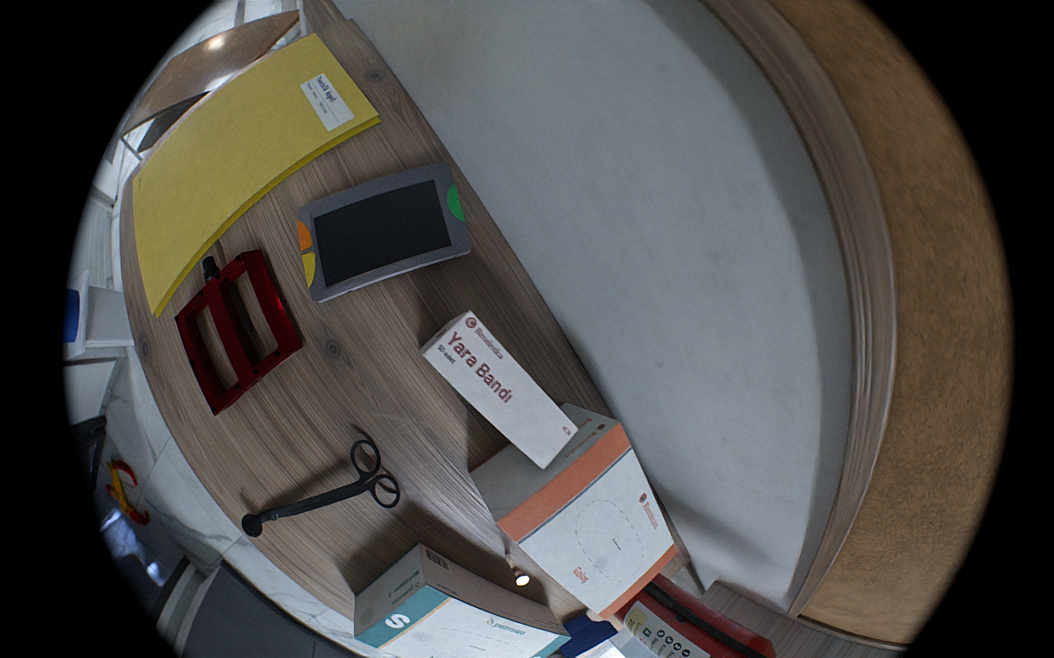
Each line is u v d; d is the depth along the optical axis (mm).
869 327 58
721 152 85
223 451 150
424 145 229
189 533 484
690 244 128
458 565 250
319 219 182
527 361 281
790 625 214
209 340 147
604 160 133
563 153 150
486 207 260
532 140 159
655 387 229
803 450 127
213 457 143
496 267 266
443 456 247
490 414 179
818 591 138
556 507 195
